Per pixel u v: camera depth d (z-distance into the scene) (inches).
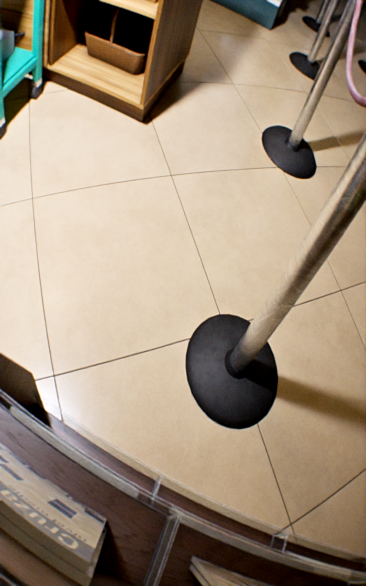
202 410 44.19
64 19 55.34
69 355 42.54
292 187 67.70
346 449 46.61
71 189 53.54
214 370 45.30
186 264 53.07
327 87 95.54
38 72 56.80
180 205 57.76
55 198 52.01
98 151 58.50
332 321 55.97
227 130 70.12
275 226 61.53
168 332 47.62
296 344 52.15
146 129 63.95
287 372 49.70
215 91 75.85
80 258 48.79
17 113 58.12
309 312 55.42
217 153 65.94
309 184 69.83
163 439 41.32
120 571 13.86
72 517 10.66
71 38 61.12
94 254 49.67
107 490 15.47
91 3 61.04
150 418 42.03
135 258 51.19
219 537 17.59
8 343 40.69
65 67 59.96
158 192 57.77
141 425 41.36
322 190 70.31
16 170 52.37
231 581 12.12
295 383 49.26
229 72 81.81
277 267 57.56
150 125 64.75
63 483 14.99
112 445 39.36
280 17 114.92
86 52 63.76
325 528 40.69
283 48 99.64
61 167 54.96
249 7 100.94
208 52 84.20
